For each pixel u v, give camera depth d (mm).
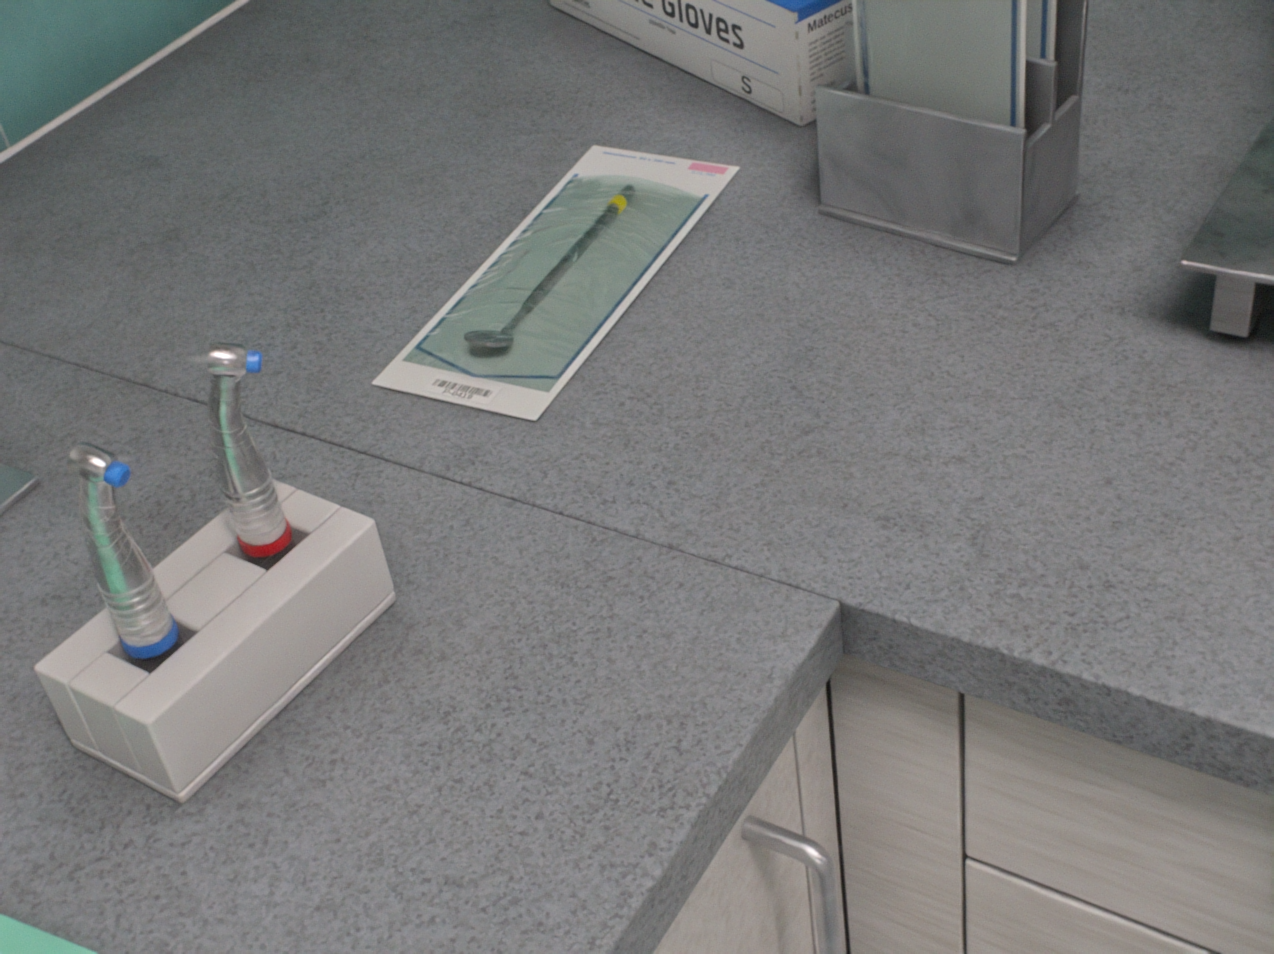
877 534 710
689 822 609
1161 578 673
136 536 765
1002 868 777
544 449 778
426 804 630
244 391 839
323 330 871
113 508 603
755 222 902
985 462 737
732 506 734
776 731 658
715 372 807
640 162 959
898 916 837
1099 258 840
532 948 578
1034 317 811
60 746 674
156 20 1119
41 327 901
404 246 923
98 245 958
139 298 912
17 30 1033
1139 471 721
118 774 659
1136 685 634
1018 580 681
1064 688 650
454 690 671
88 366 870
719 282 864
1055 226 866
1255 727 614
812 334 821
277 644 659
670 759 632
